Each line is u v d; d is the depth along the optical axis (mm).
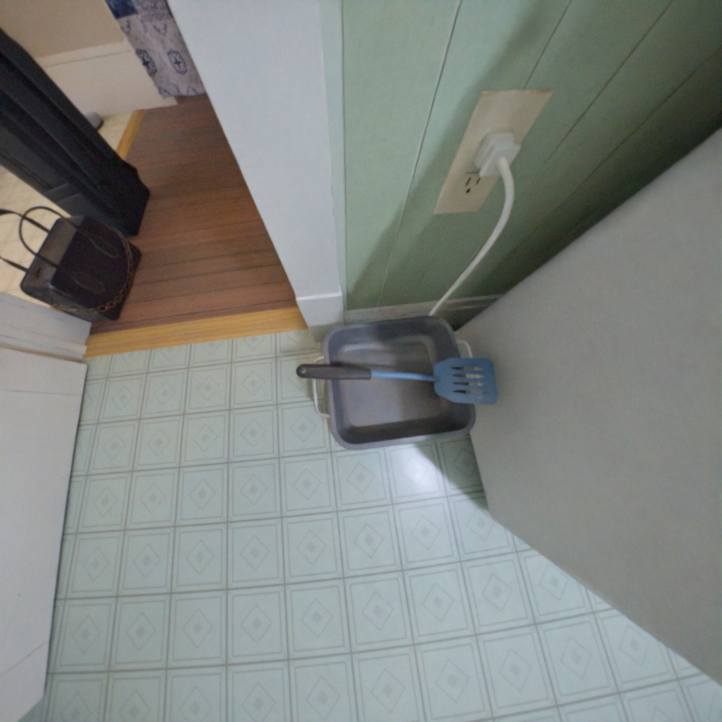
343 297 451
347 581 455
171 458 544
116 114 1112
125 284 692
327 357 334
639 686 380
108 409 588
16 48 448
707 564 156
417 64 141
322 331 556
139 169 935
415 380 372
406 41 130
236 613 440
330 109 161
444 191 237
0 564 384
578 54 141
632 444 201
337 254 325
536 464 320
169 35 860
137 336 654
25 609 399
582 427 248
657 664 389
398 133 181
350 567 463
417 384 370
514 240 331
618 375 207
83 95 1019
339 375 309
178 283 719
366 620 432
